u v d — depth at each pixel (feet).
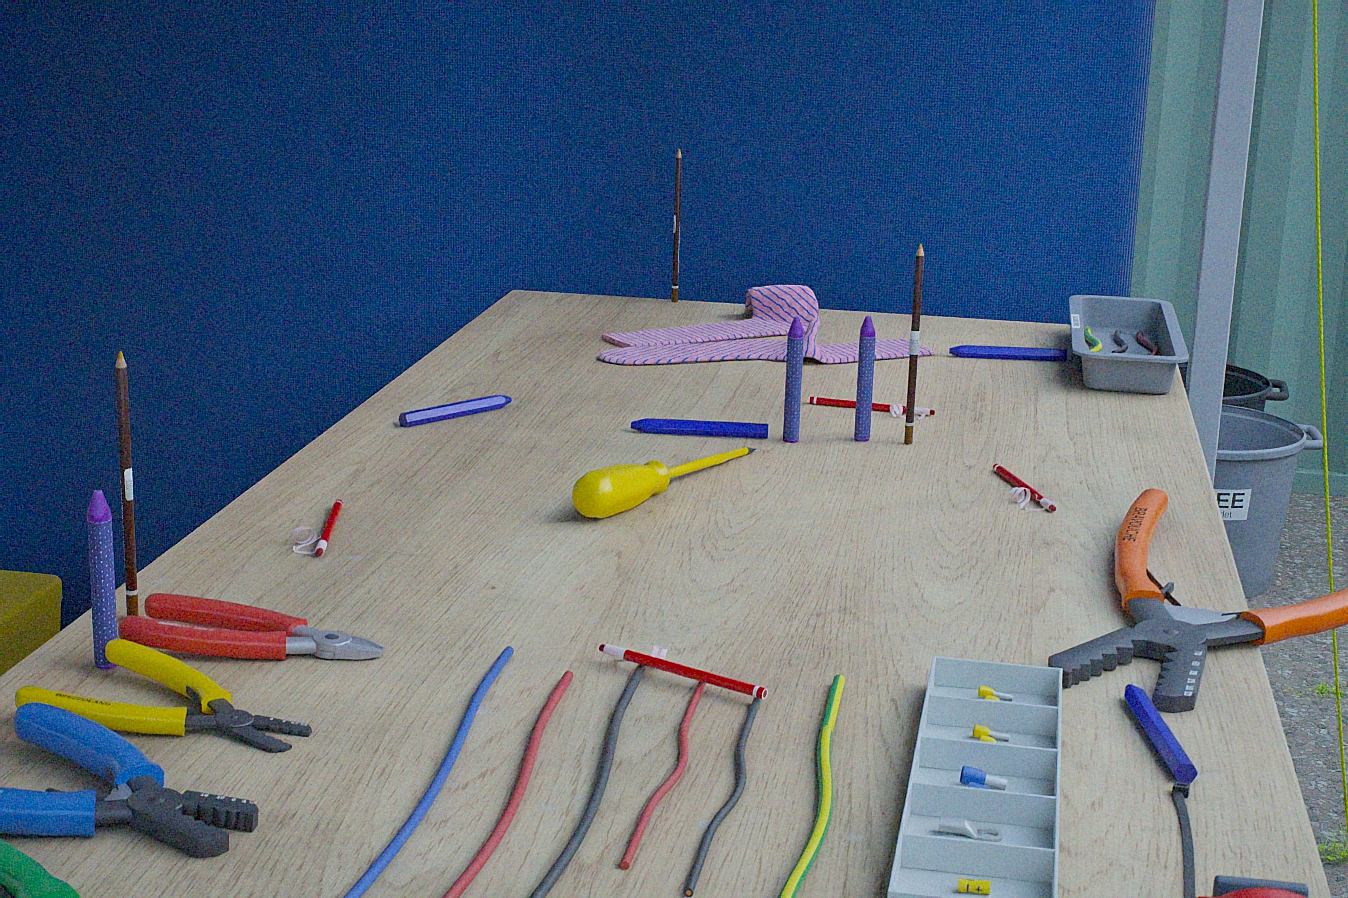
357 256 8.145
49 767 3.532
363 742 3.671
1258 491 12.125
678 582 4.557
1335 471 14.614
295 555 4.661
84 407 8.677
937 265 7.722
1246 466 12.032
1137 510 4.919
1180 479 5.476
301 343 8.276
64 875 3.157
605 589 4.498
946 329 7.252
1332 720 10.600
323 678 3.956
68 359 8.637
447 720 3.777
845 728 3.794
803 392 6.293
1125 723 3.855
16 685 3.879
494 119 7.984
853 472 5.451
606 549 4.766
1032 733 3.774
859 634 4.273
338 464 5.385
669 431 5.766
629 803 3.460
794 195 7.762
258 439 8.430
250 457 8.461
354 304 8.203
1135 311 7.211
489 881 3.178
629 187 7.974
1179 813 3.471
